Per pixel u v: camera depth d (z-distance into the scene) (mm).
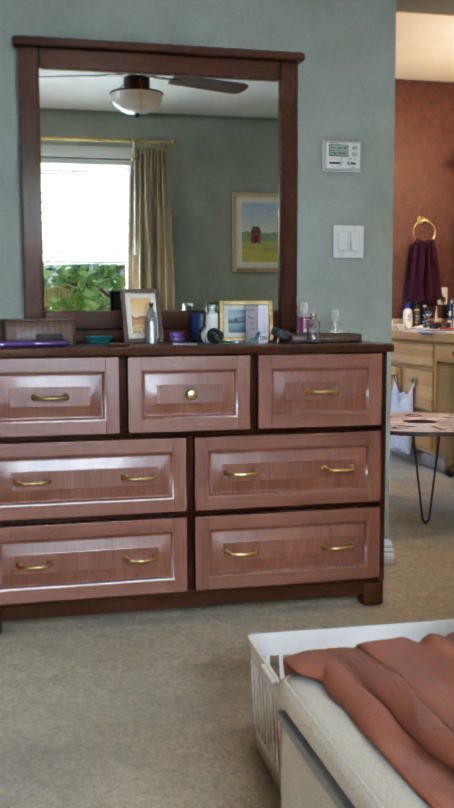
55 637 2826
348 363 2996
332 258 3470
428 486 5196
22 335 2879
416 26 5114
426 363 5645
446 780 996
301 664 1303
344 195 3456
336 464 3021
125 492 2879
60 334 2862
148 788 1935
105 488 2860
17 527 2809
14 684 2474
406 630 2178
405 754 1053
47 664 2612
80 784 1952
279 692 1320
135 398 2851
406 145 6350
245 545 2978
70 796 1905
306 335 3057
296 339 3053
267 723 2124
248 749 2105
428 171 6404
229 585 2978
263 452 2969
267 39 3336
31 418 2795
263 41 3333
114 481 2863
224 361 2903
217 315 3119
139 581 2911
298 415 2975
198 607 3106
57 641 2792
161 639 2807
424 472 5638
